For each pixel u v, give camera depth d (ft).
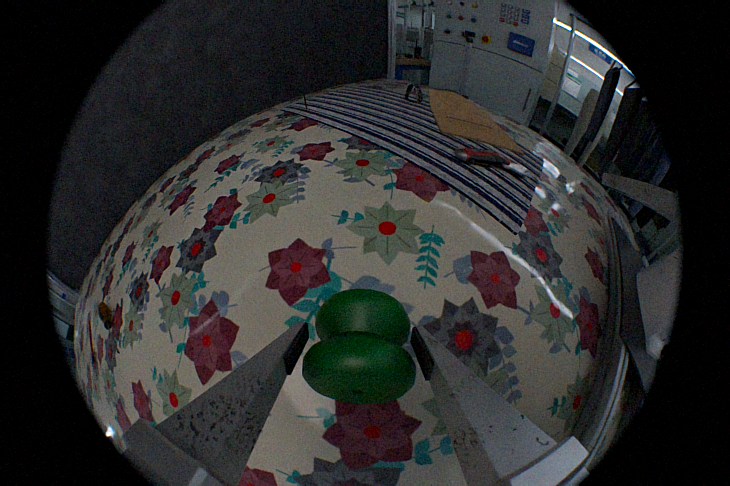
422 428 0.339
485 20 1.190
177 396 0.324
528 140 1.249
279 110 1.595
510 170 0.882
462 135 1.062
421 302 0.533
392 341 0.313
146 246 0.695
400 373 0.227
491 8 0.886
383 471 0.269
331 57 1.712
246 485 0.187
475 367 0.416
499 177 0.834
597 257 0.553
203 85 1.006
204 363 0.416
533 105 1.984
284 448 0.302
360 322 0.305
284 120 1.369
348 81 2.136
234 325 0.497
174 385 0.345
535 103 2.091
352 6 1.135
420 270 0.587
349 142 1.030
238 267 0.610
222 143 1.291
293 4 0.806
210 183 0.932
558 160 1.112
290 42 1.242
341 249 0.637
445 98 1.392
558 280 0.523
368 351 0.229
